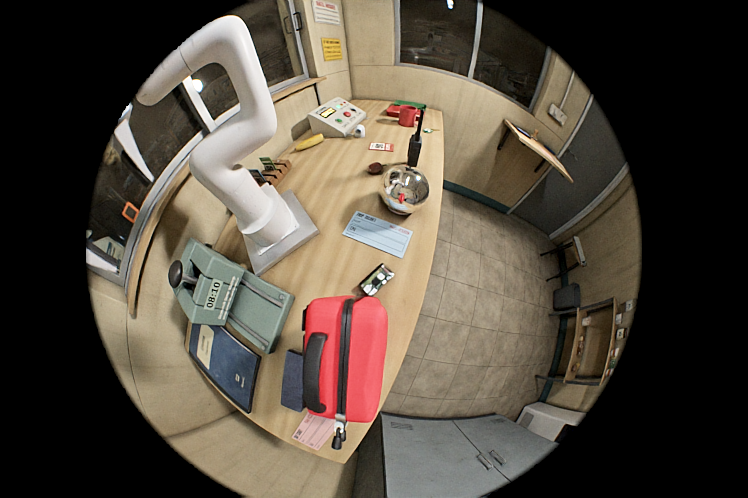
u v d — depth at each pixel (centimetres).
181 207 23.8
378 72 58.5
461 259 110.1
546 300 85.2
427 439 37.7
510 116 47.4
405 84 62.7
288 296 29.6
